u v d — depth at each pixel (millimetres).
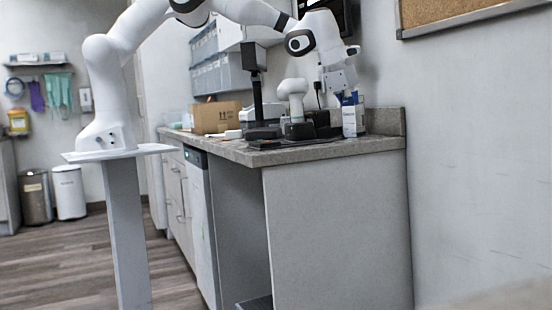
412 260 1467
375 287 1431
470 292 1235
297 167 1319
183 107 3697
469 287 1237
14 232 4365
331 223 1366
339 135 1484
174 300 2551
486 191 1142
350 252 1394
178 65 3662
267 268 2127
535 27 965
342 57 1451
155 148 1561
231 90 2887
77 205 4695
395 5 1368
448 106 1236
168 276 2921
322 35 1436
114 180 1557
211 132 2229
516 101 1030
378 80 1535
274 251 1312
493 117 1096
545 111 964
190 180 2377
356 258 1402
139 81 3698
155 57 3601
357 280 1408
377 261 1427
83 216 4750
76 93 4928
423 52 1306
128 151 1533
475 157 1164
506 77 1048
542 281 333
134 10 1521
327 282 1375
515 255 1080
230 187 2044
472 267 1218
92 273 3093
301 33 1449
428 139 1328
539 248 1016
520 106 1021
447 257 1307
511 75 1035
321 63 1492
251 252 2097
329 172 1353
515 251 1079
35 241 4019
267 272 2129
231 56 2574
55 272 3174
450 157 1250
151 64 3594
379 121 1520
